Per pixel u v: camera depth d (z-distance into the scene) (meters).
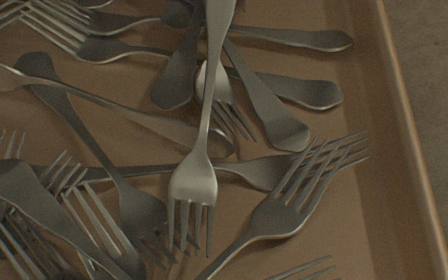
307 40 0.483
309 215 0.406
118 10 0.512
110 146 0.443
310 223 0.409
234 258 0.397
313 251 0.399
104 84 0.472
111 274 0.373
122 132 0.449
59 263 0.393
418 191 0.388
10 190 0.396
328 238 0.403
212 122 0.452
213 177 0.413
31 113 0.459
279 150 0.439
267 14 0.507
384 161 0.426
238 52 0.486
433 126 0.448
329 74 0.473
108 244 0.394
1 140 0.425
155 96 0.445
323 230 0.406
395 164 0.413
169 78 0.454
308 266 0.374
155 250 0.401
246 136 0.429
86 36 0.497
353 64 0.478
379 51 0.450
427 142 0.441
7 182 0.398
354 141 0.420
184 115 0.456
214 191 0.410
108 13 0.507
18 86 0.463
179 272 0.393
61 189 0.409
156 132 0.441
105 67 0.480
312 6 0.511
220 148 0.428
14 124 0.454
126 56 0.486
